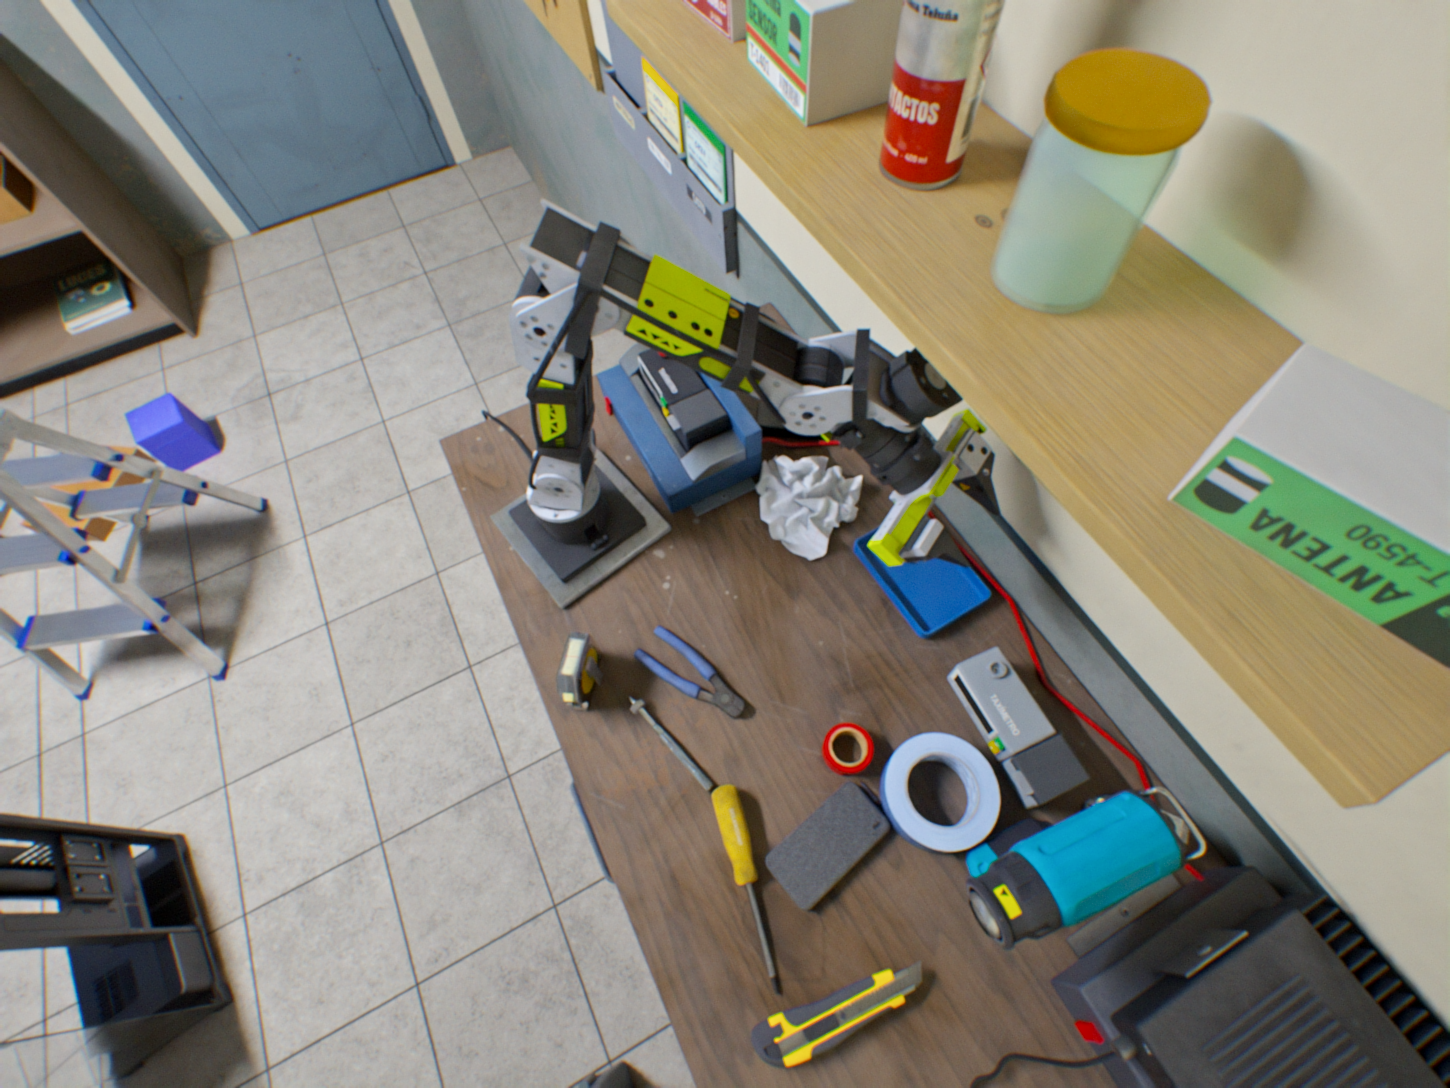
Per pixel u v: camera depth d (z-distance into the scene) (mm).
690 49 619
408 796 1655
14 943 1140
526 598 895
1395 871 533
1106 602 704
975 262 467
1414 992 569
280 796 1670
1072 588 746
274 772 1698
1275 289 424
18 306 2444
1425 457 305
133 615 1667
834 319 968
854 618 860
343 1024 1437
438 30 2509
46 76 2128
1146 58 363
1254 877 636
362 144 2679
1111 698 770
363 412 2254
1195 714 659
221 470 2166
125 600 1589
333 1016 1445
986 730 761
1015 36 509
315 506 2081
